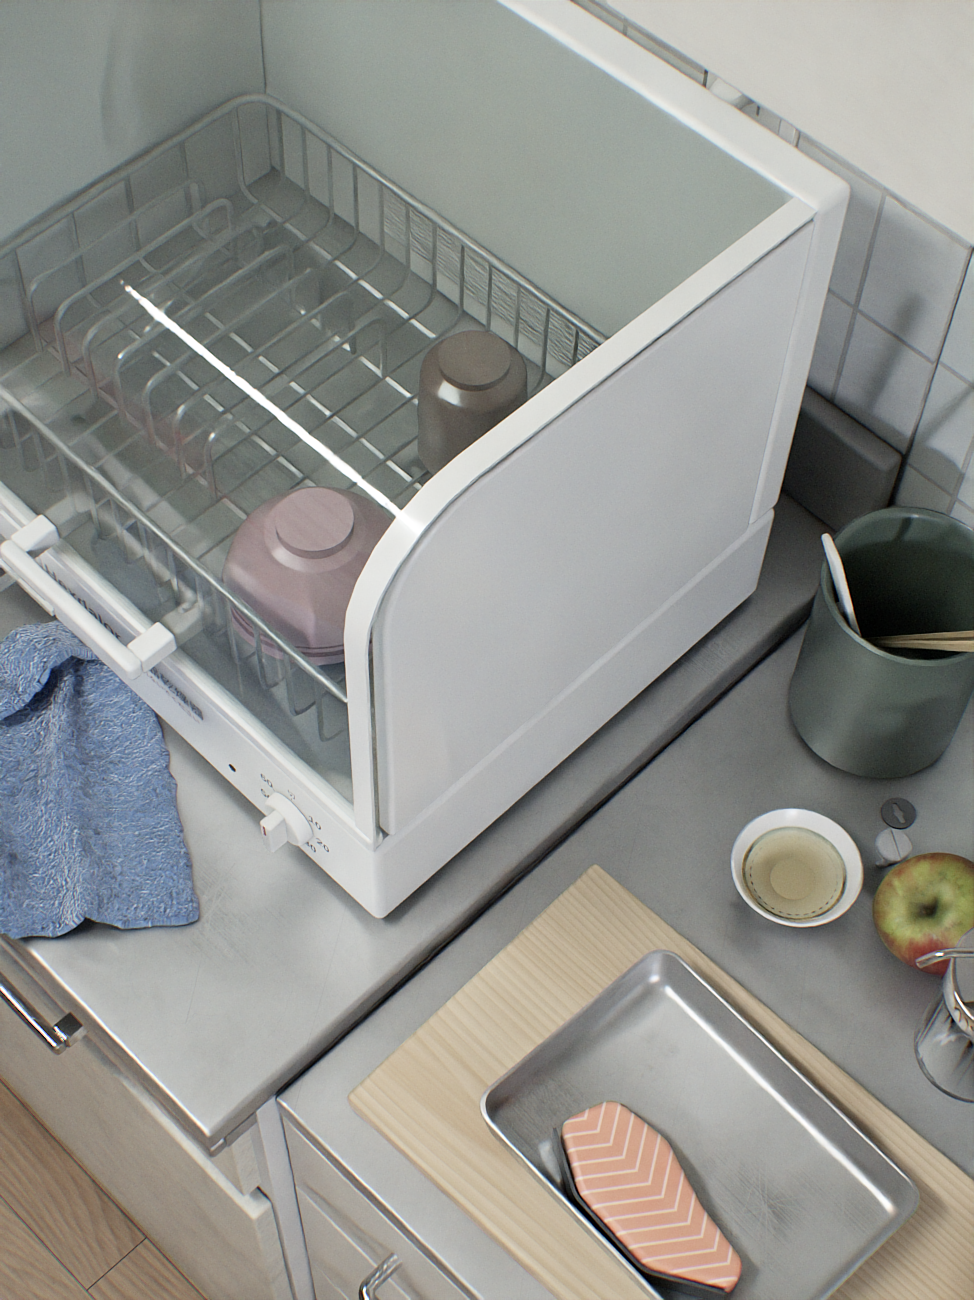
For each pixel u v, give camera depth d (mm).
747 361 1062
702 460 1105
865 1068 1184
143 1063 1156
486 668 1064
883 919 1190
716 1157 1134
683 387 1021
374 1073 1160
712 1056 1166
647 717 1286
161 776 1249
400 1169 1146
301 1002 1178
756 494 1211
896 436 1284
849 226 1193
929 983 1213
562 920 1214
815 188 1015
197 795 1250
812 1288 1093
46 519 1182
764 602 1335
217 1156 1278
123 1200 1811
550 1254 1105
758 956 1221
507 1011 1182
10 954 1410
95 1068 1408
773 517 1259
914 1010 1204
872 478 1298
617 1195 1099
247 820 1241
